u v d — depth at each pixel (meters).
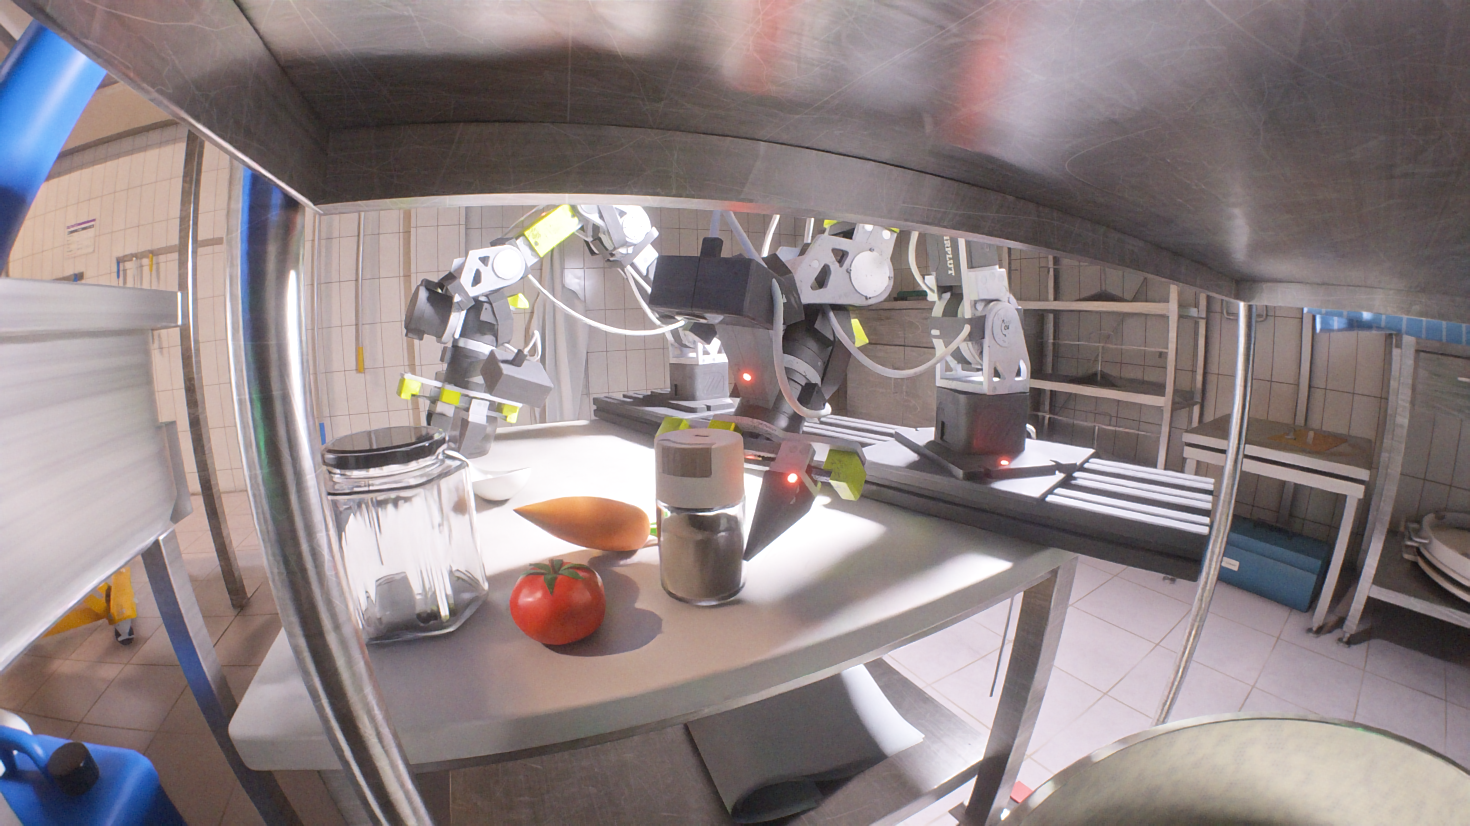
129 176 1.647
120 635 0.803
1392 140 0.063
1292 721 0.284
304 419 0.117
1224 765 0.325
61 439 0.151
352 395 2.537
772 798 0.516
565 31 0.094
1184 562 0.296
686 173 0.167
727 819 0.487
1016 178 0.205
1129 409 2.012
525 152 0.145
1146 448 1.940
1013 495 0.393
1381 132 0.064
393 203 0.126
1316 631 0.833
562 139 0.149
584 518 0.379
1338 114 0.069
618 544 0.397
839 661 0.300
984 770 0.532
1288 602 1.003
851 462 0.349
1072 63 0.097
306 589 0.116
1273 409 1.384
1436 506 0.725
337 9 0.066
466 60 0.099
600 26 0.094
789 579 0.367
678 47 0.106
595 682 0.252
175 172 1.814
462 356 0.595
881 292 0.406
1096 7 0.071
